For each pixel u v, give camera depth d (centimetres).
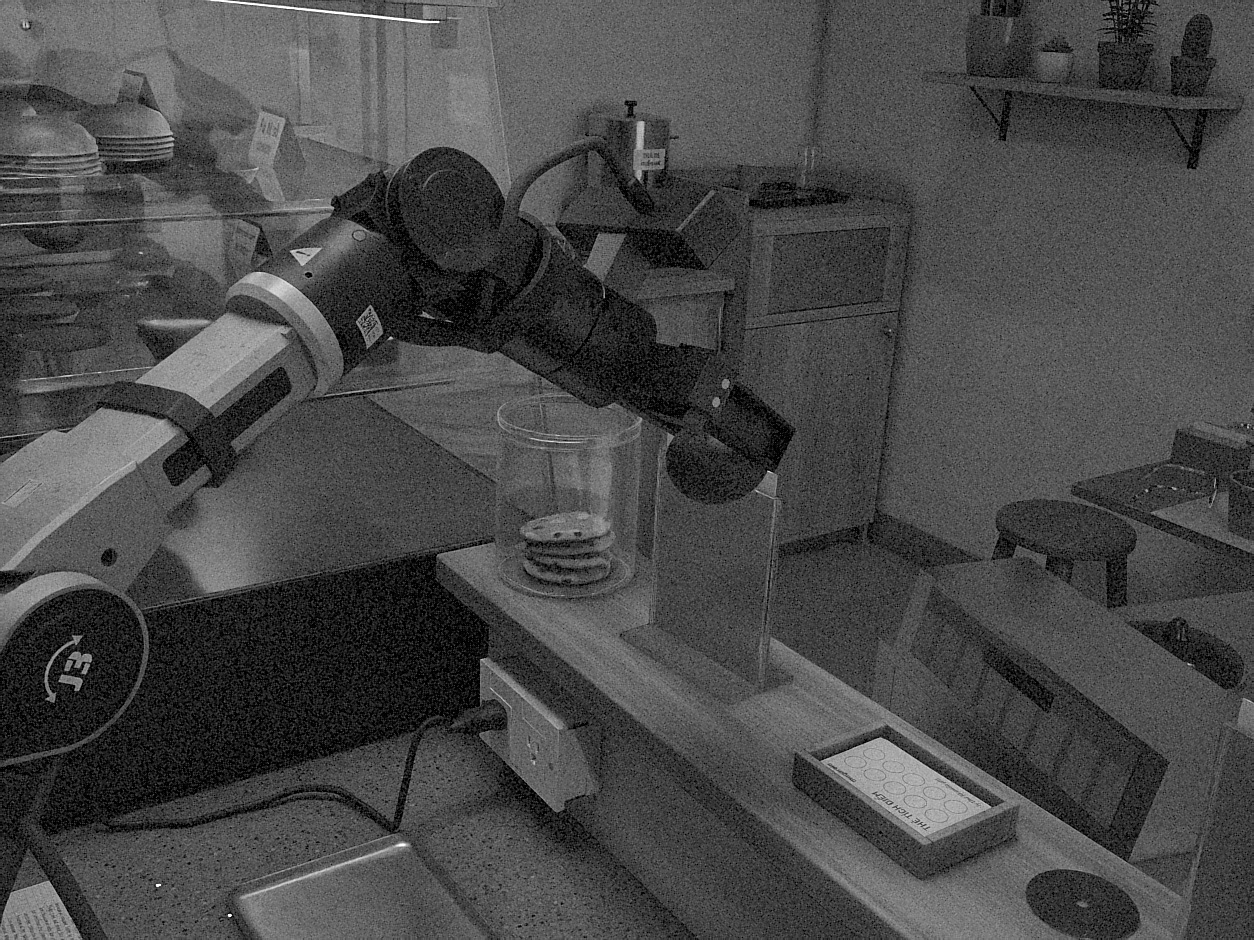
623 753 94.0
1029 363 333.9
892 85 357.9
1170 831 125.8
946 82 314.0
